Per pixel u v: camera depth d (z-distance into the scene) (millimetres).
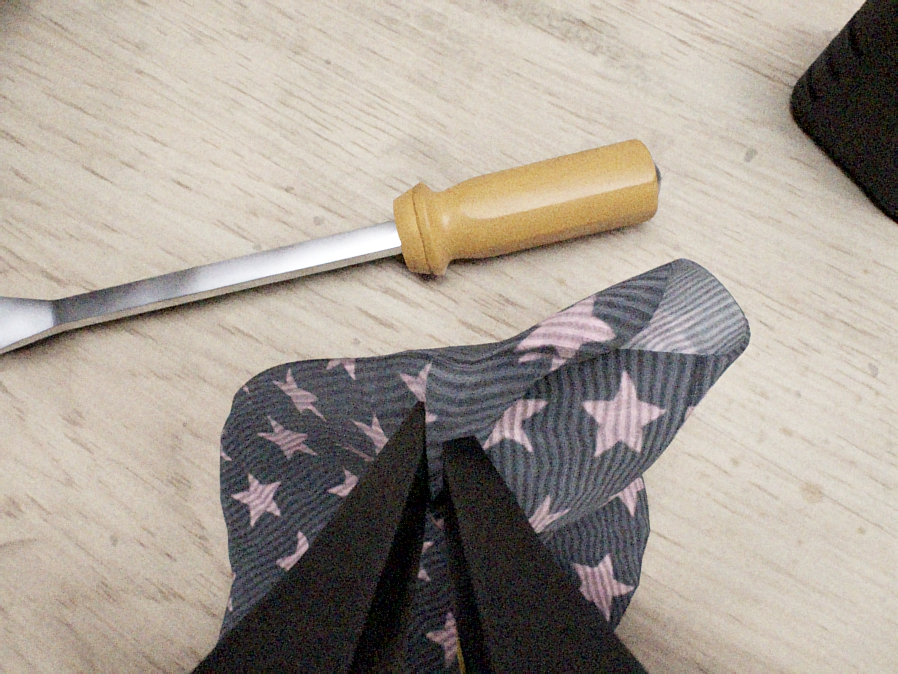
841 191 179
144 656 180
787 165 182
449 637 167
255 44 203
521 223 164
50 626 184
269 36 203
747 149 183
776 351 175
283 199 195
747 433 173
